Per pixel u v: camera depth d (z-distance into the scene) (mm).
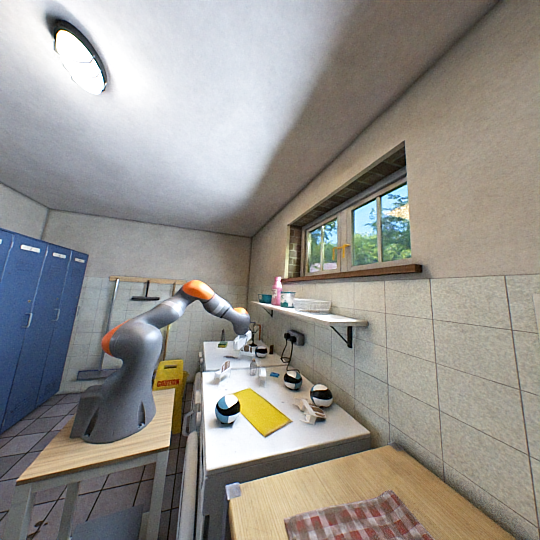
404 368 620
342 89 738
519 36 461
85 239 2185
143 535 788
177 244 2490
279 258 1738
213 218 2153
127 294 2242
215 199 1695
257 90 758
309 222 1583
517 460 393
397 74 679
